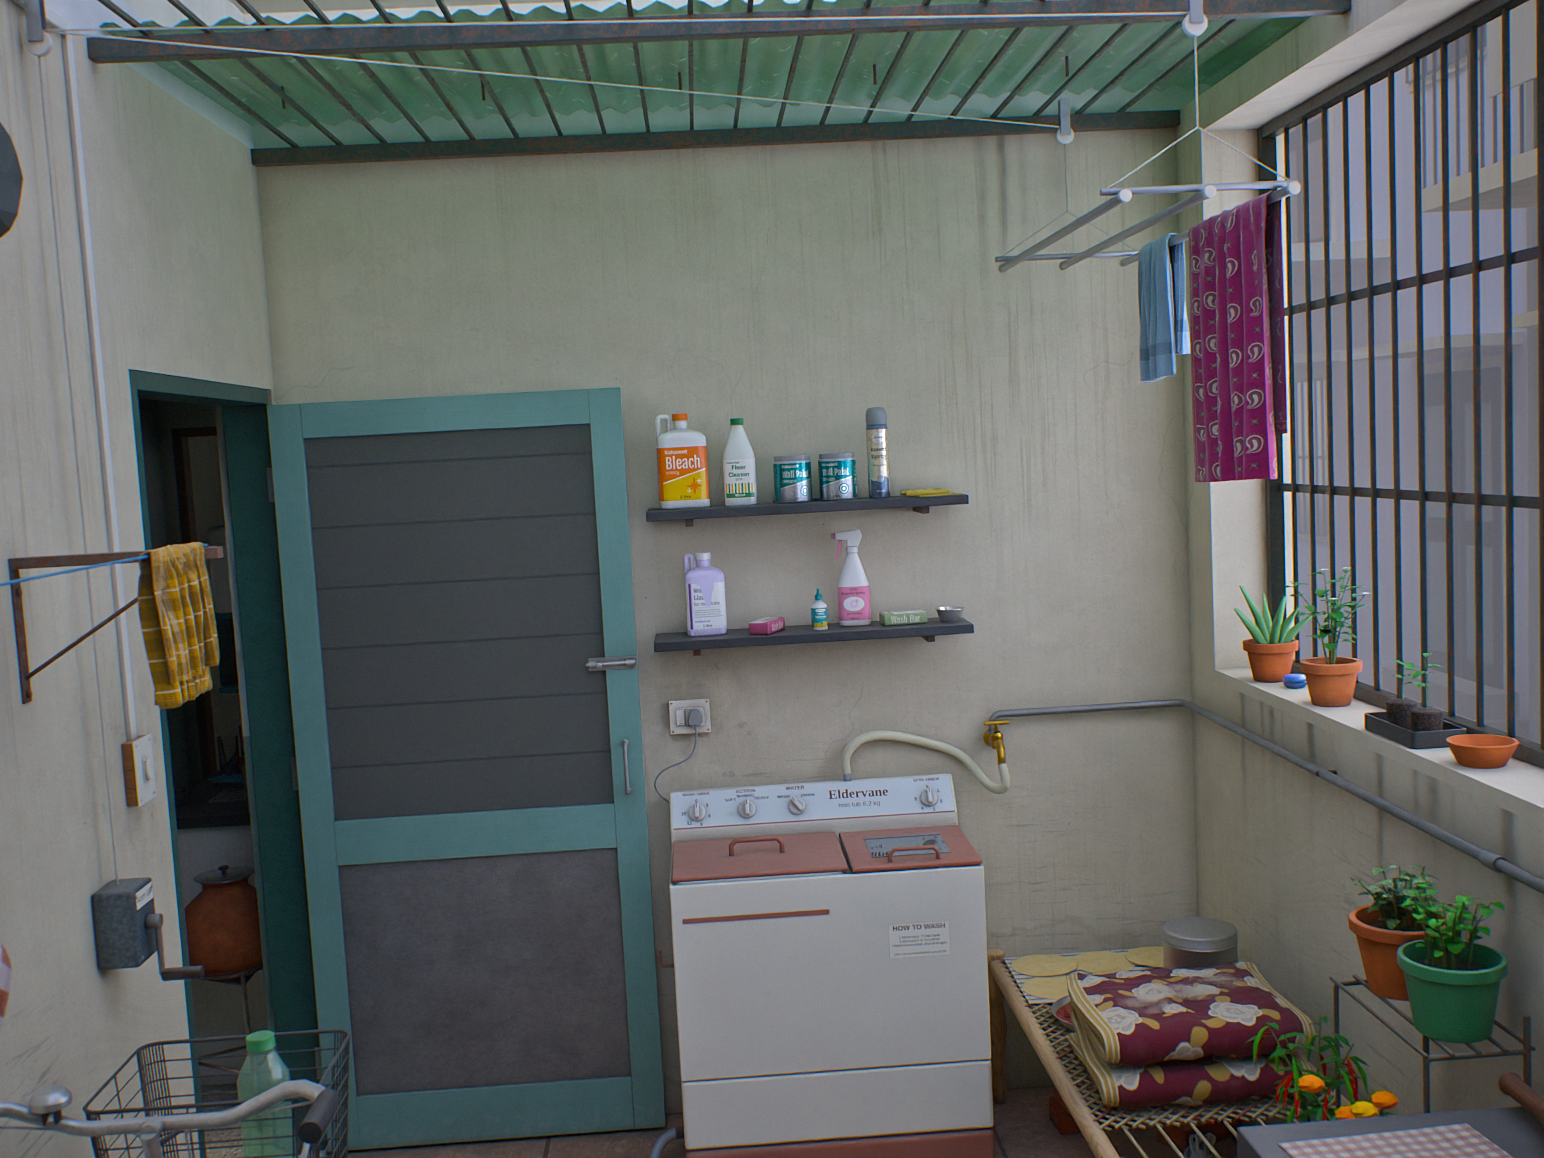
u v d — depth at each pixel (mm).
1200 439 3377
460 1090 4066
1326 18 3079
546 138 3924
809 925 3686
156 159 3184
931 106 4008
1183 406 4116
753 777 4144
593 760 4021
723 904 3670
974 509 4111
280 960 4048
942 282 4051
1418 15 2844
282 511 3904
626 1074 4097
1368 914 2767
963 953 3713
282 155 3892
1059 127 3804
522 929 4046
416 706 3983
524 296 3996
